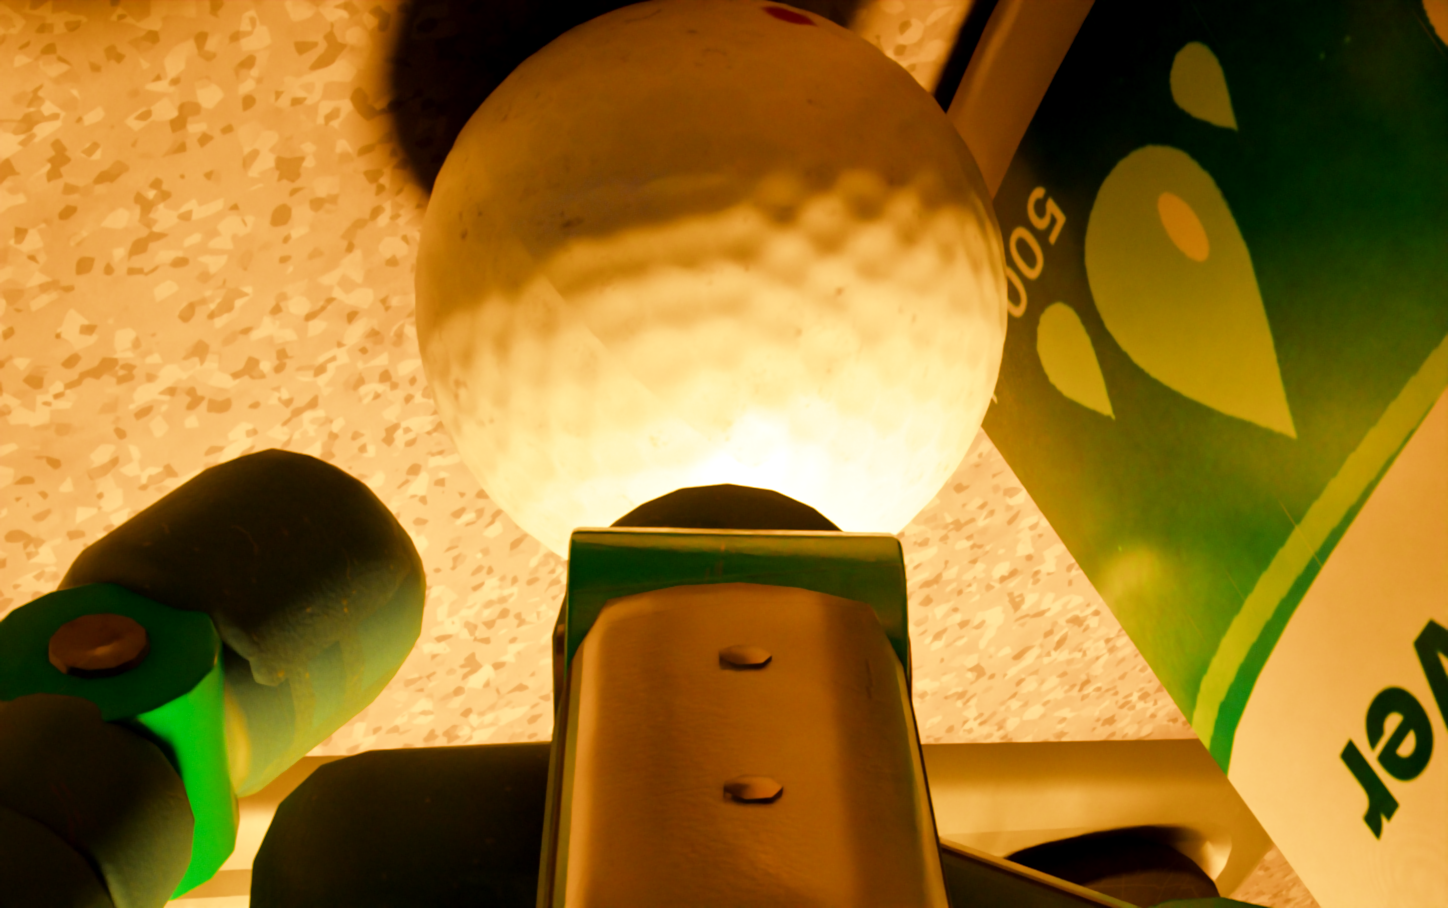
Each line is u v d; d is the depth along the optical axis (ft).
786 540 0.425
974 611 1.010
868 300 0.635
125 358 0.712
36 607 0.543
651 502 0.481
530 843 0.495
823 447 0.644
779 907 0.318
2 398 0.702
